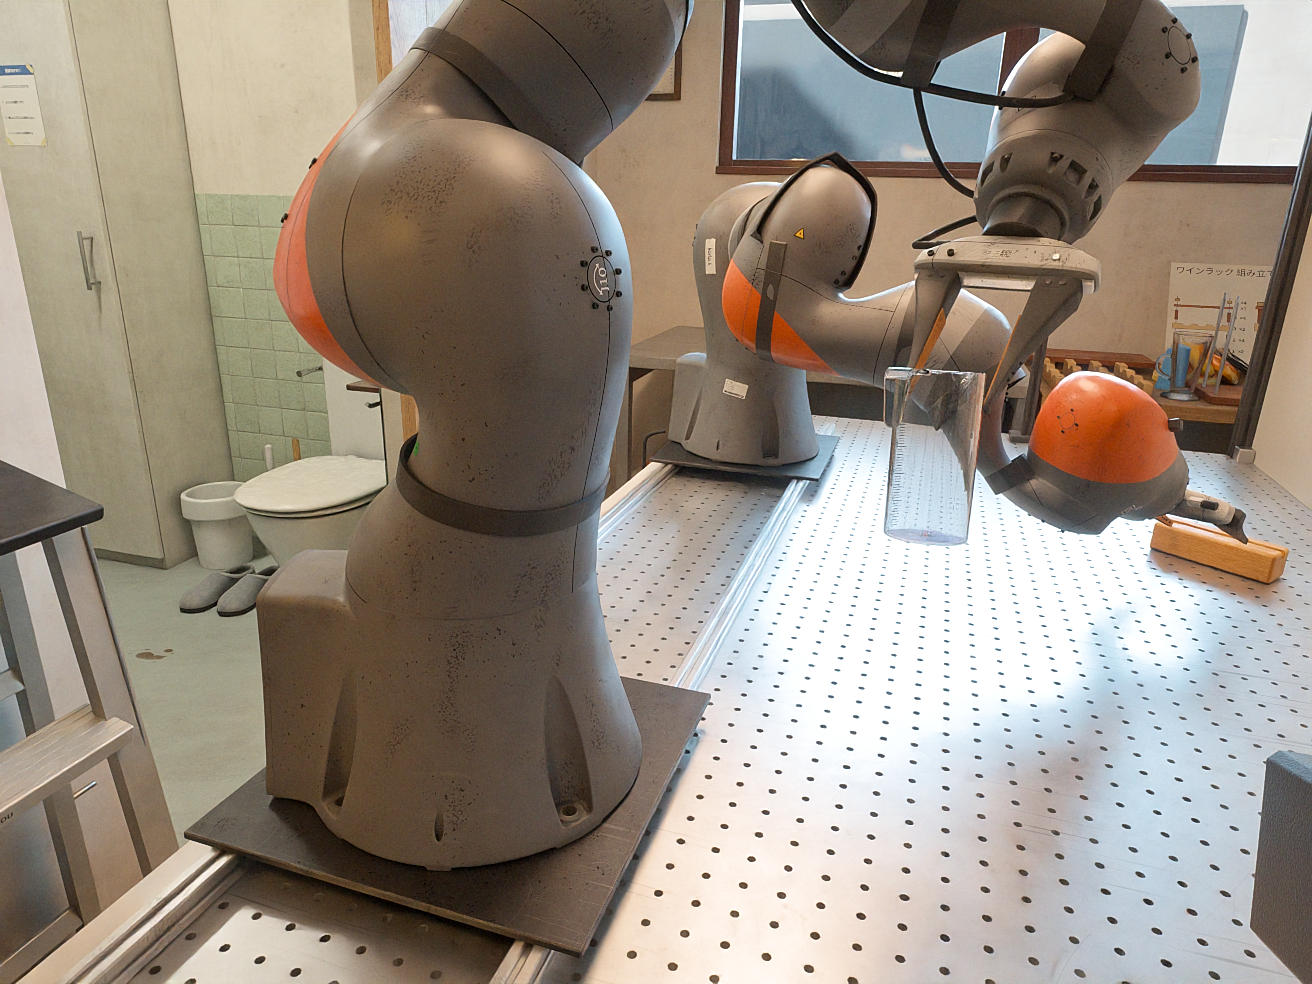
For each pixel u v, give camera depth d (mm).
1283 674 842
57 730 1006
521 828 536
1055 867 582
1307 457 1369
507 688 530
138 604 2571
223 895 539
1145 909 548
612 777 585
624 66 543
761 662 837
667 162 2685
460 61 510
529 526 502
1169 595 1014
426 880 521
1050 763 693
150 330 2648
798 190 934
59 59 2327
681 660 836
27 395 1050
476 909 500
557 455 490
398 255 443
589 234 465
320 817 571
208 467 2934
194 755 1883
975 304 900
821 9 664
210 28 2564
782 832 607
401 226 441
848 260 949
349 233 456
